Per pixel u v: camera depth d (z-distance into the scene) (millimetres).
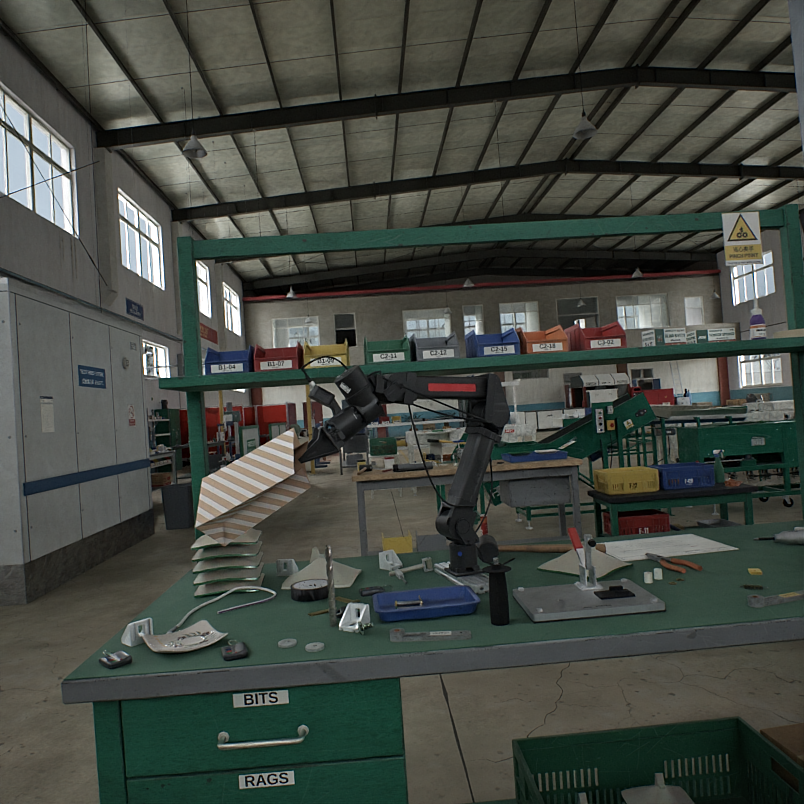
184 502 7910
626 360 1675
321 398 1323
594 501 5188
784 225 1831
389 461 5067
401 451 20617
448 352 1574
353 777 1063
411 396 1373
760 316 1668
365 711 1066
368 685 1067
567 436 6507
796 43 1848
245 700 1057
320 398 1322
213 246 1758
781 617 1075
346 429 1325
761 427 6540
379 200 23877
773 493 6527
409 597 1310
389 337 33673
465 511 1424
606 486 4964
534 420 27488
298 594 1379
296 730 1060
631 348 1568
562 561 1473
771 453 6755
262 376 1528
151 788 1048
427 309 33823
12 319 4879
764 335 1663
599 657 1055
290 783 1058
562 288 34131
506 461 5047
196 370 1739
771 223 1828
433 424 33176
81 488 5851
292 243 1767
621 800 1637
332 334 33548
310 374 1533
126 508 6880
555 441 6501
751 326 1677
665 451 6599
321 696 1063
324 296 33573
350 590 1439
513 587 1374
